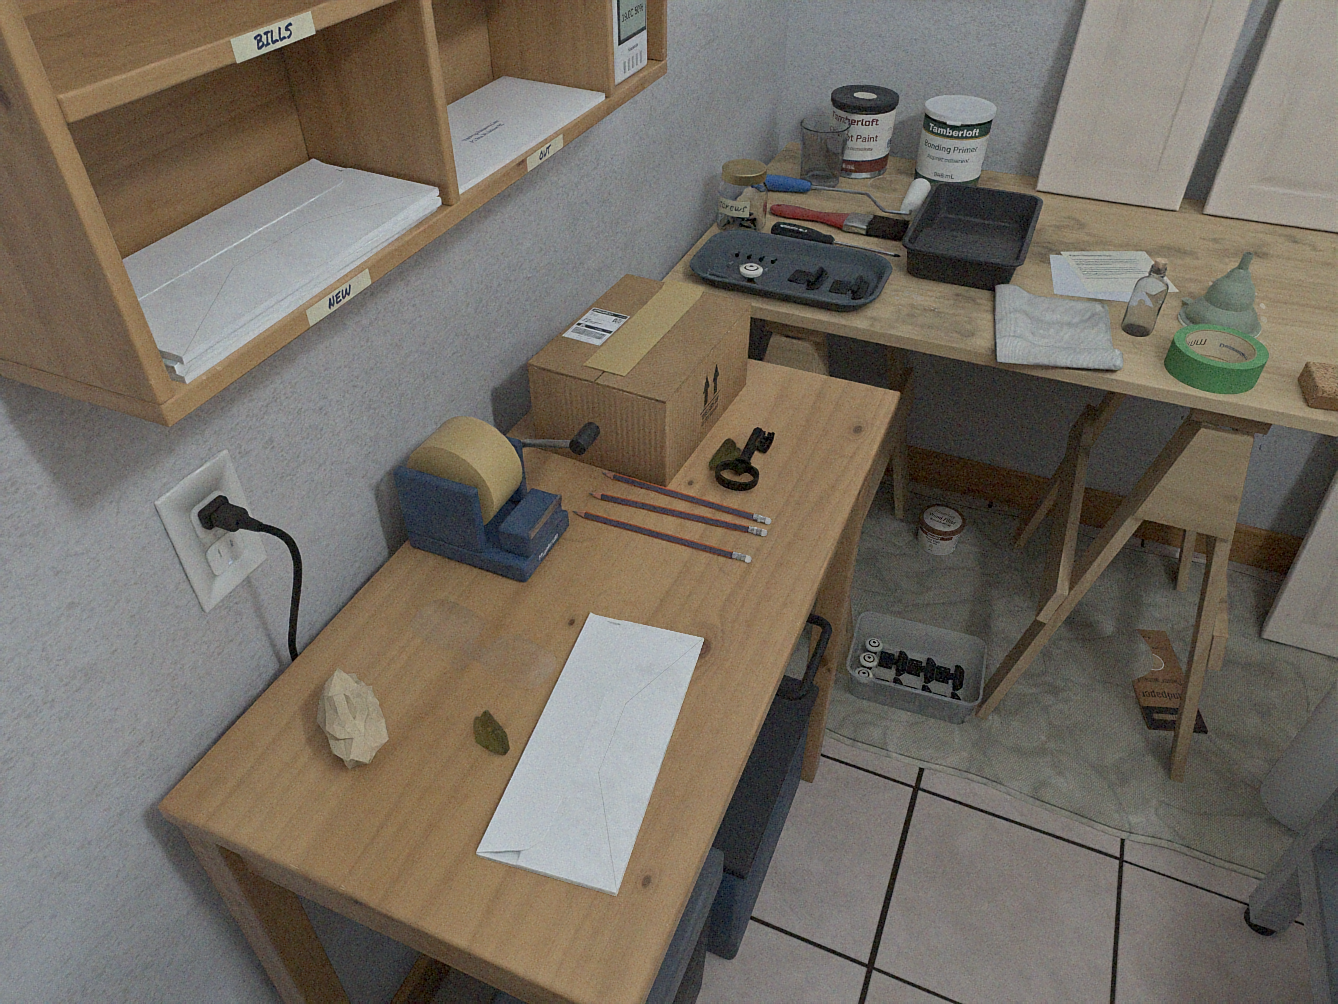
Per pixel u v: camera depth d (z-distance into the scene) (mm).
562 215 1121
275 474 782
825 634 917
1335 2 1373
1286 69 1426
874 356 2059
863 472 1012
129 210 578
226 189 641
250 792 719
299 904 873
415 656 819
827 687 1429
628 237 1314
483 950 628
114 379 488
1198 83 1471
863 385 1138
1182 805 1561
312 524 842
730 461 1001
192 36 468
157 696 726
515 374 1115
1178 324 1286
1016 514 2112
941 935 1400
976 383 2000
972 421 2058
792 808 1558
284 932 863
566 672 798
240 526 703
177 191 606
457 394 1009
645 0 885
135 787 730
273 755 744
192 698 761
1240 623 1865
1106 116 1536
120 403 499
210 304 535
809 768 1569
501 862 673
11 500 576
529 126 784
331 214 626
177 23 486
